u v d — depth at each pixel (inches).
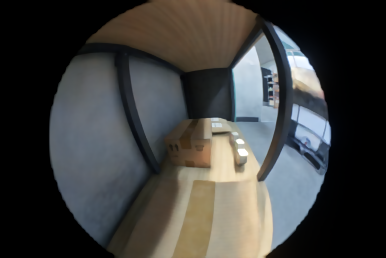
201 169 16.37
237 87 45.50
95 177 5.56
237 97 48.91
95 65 3.36
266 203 6.33
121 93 9.01
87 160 4.92
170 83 25.68
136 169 13.54
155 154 19.58
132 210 8.56
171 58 16.57
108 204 5.88
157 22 2.94
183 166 17.90
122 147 11.08
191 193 5.72
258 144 29.52
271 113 69.24
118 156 10.17
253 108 48.44
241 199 4.29
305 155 11.16
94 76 4.21
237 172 13.68
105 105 7.62
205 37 8.17
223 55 15.90
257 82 38.26
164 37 7.08
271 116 59.67
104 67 5.11
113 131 9.47
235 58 15.88
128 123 12.29
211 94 35.72
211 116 40.99
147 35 5.20
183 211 4.44
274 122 46.22
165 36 6.86
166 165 18.82
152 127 18.72
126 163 11.54
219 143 23.56
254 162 14.43
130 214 7.74
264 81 94.15
